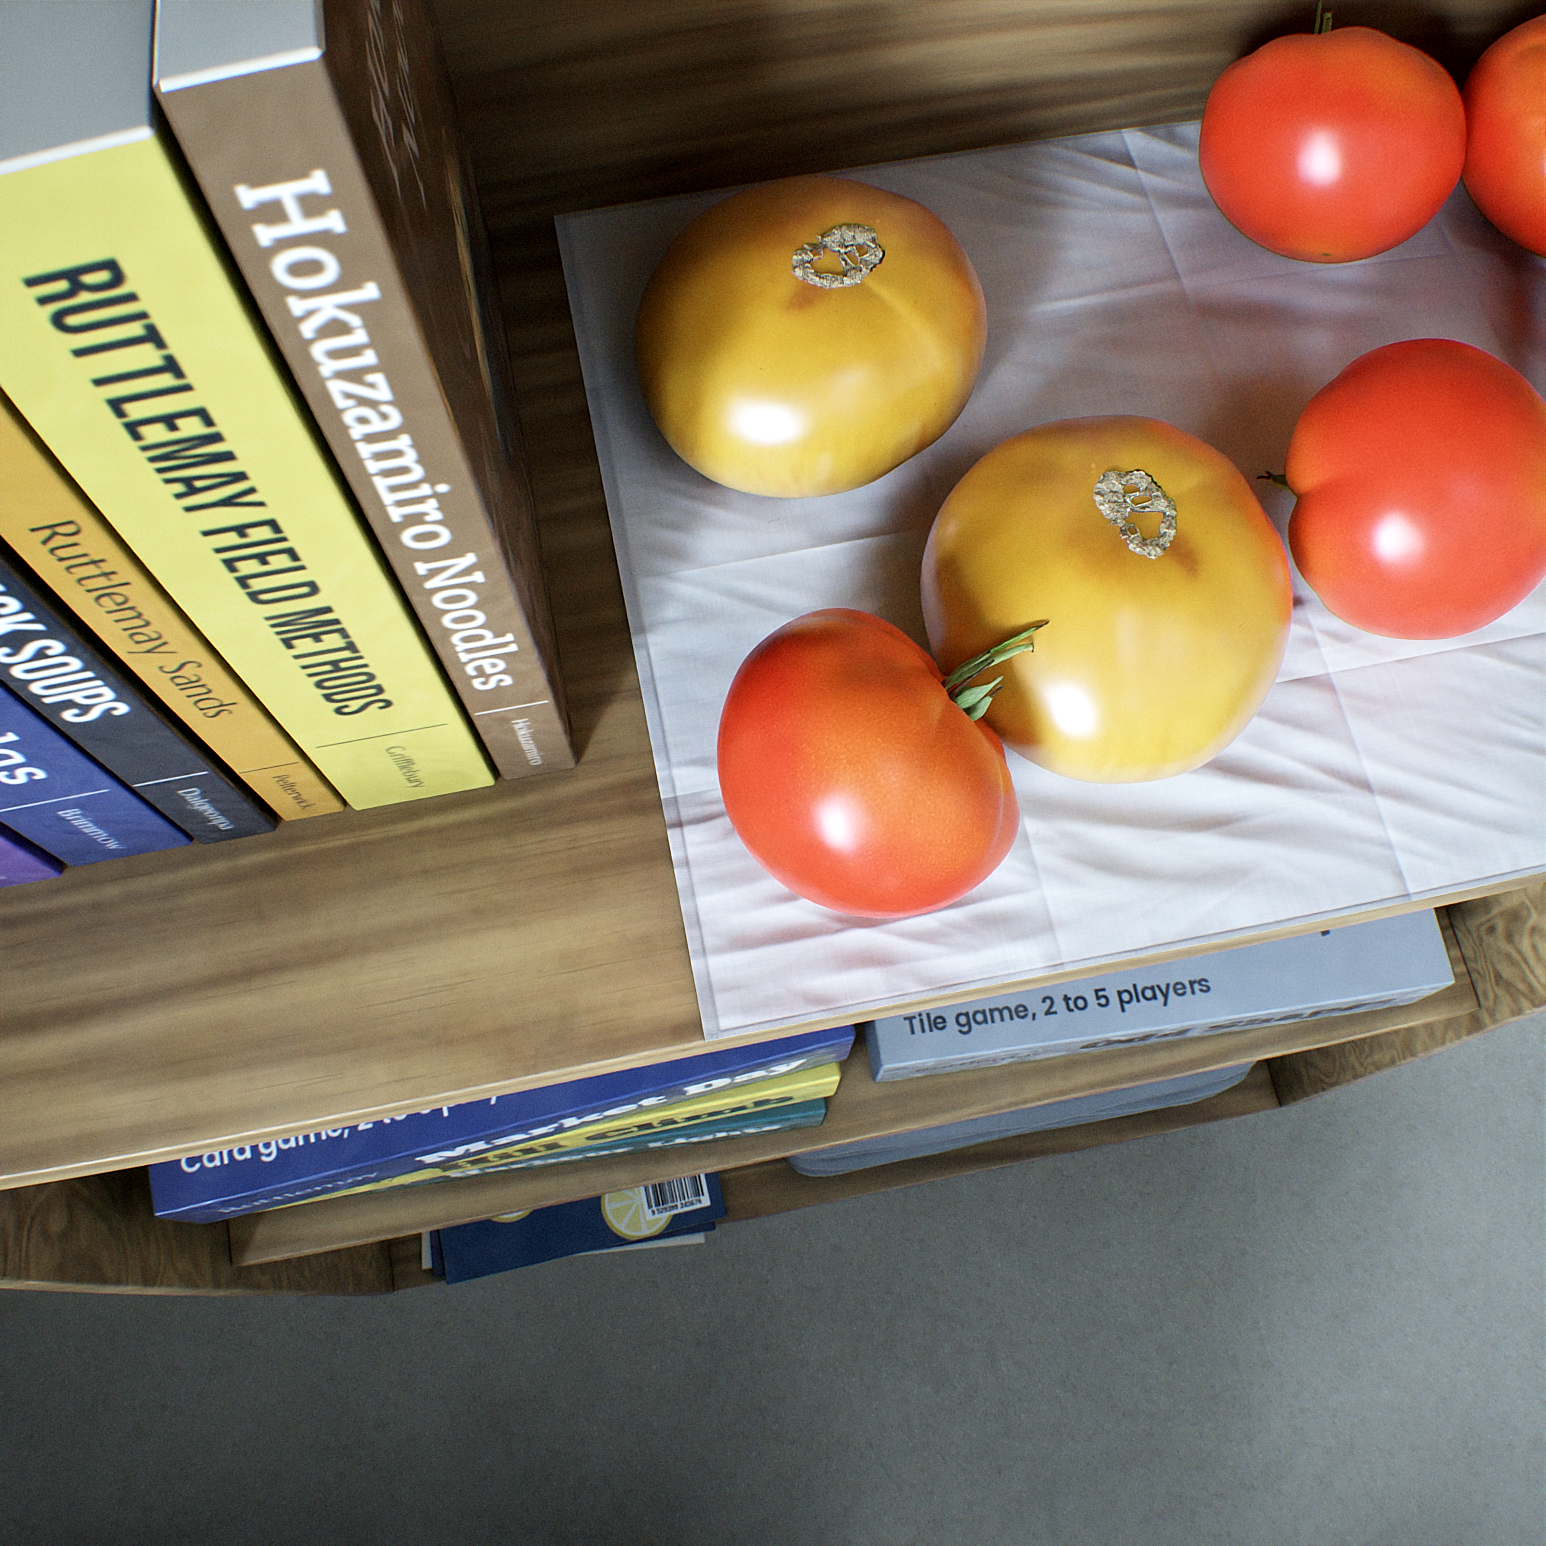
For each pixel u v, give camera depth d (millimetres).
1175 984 700
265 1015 371
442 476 251
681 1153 727
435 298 245
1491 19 443
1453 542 346
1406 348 358
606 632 409
